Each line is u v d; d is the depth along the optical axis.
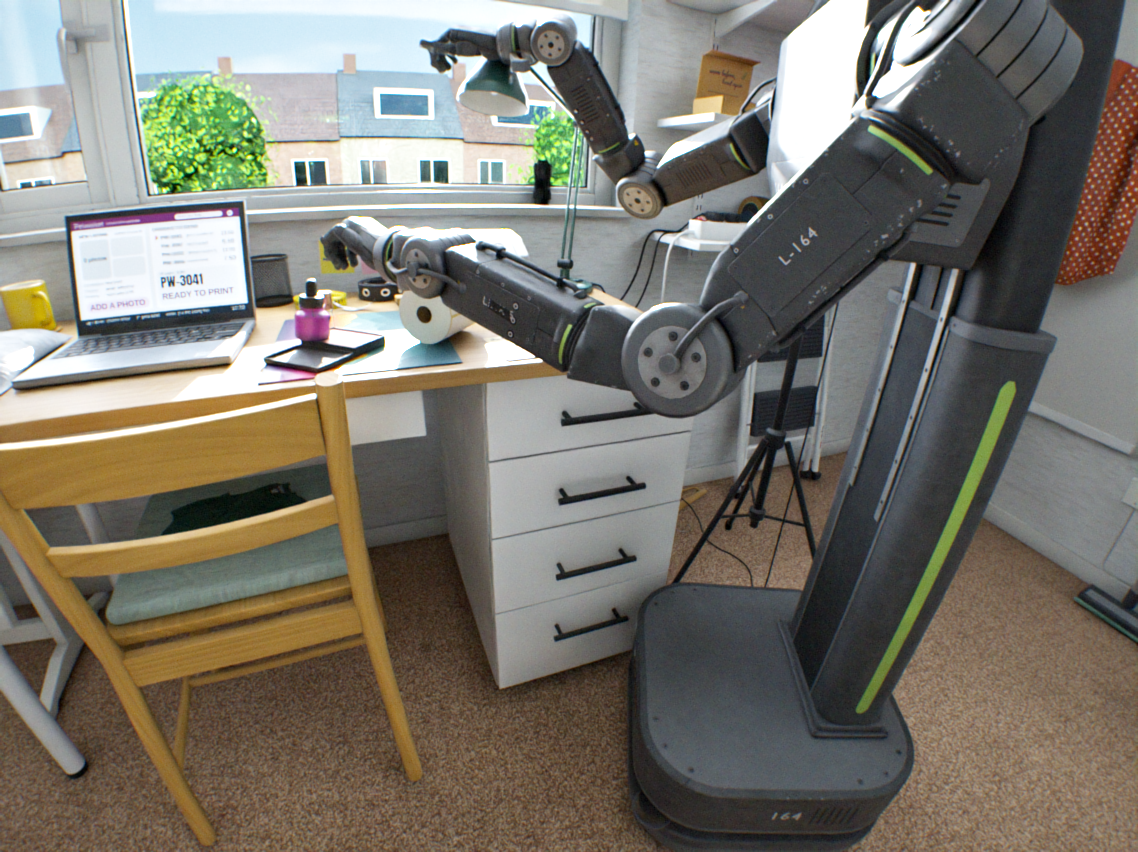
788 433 1.972
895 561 0.605
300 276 1.119
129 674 0.594
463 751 0.946
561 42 0.714
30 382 0.588
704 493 1.798
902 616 0.628
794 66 0.517
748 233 0.367
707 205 1.428
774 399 1.730
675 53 1.207
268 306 0.993
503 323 0.504
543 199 1.291
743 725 0.756
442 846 0.784
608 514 0.946
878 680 0.684
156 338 0.747
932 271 0.557
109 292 0.766
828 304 0.392
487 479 0.832
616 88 1.288
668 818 0.743
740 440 1.722
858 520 0.697
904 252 0.449
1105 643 1.170
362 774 0.885
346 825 0.799
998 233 0.447
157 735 0.634
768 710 0.779
